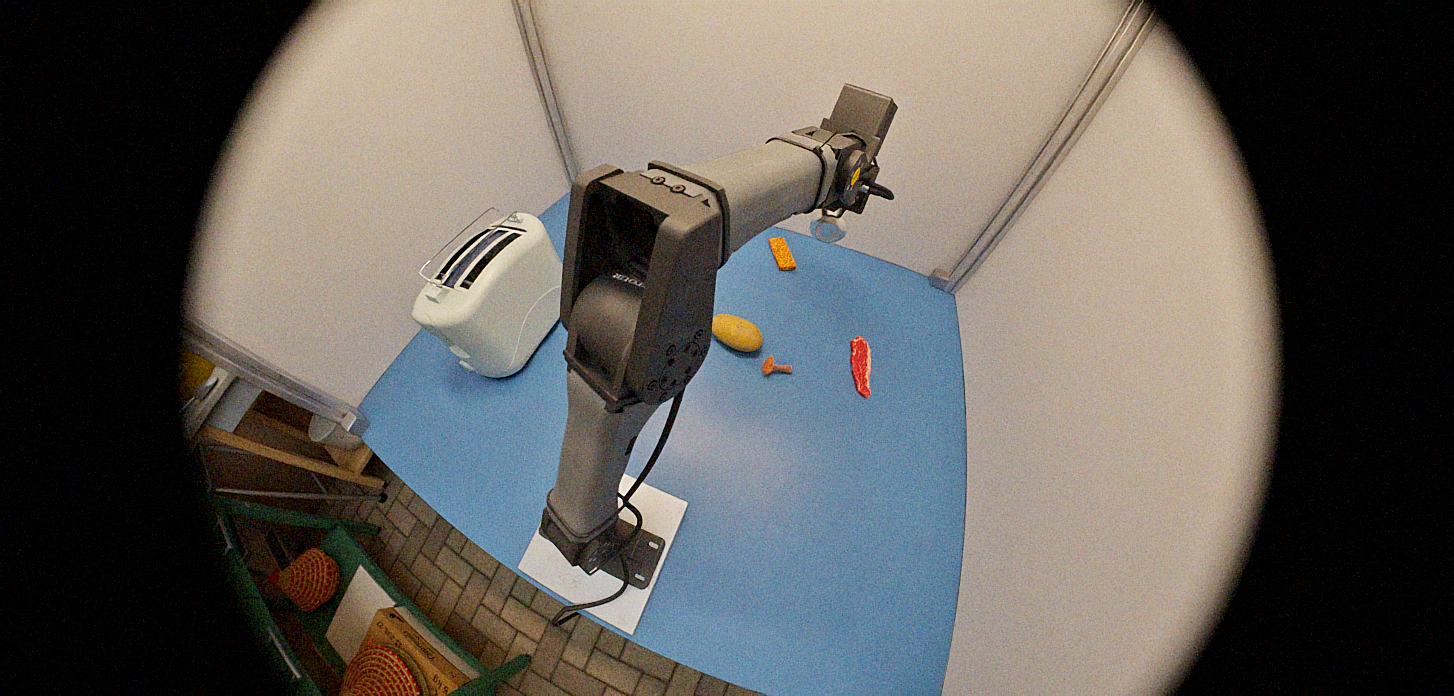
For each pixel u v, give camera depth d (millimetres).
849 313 653
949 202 572
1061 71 294
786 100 535
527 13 454
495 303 424
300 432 842
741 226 173
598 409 184
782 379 558
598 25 487
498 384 521
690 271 132
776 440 497
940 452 493
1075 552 227
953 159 500
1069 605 205
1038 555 272
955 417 531
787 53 459
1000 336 493
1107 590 175
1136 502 182
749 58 486
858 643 341
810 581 387
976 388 526
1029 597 257
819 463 479
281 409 776
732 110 587
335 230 346
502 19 438
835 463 480
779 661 330
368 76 287
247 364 240
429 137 441
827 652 336
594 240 172
